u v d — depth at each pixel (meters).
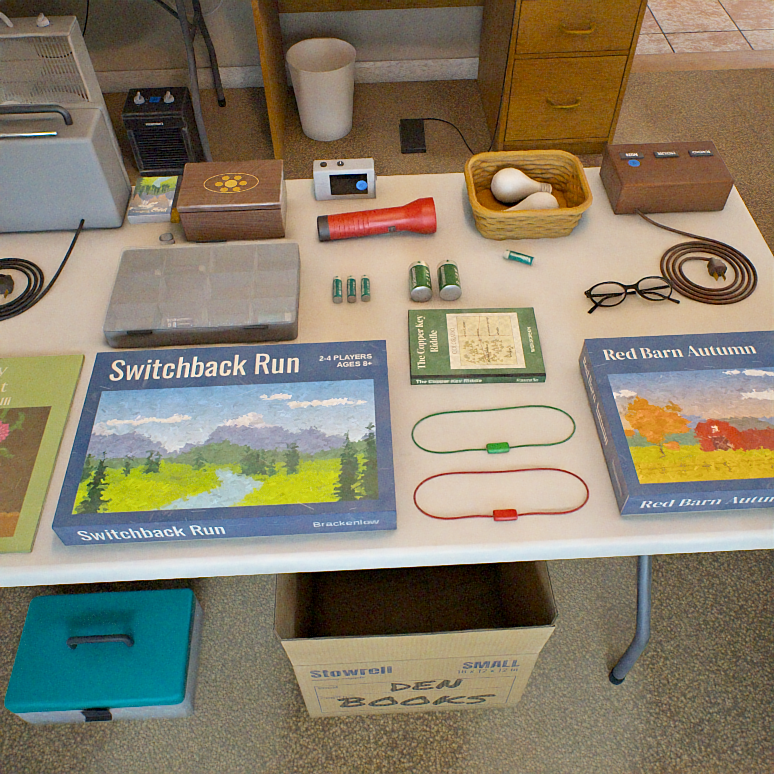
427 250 1.236
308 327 1.131
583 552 0.913
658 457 0.911
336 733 1.463
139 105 2.426
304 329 1.128
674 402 0.964
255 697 1.508
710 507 0.911
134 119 2.413
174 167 2.569
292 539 0.910
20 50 2.275
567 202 1.295
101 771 1.426
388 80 2.971
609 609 1.611
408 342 1.109
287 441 0.934
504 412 1.025
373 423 0.949
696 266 1.203
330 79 2.520
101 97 2.448
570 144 2.618
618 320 1.130
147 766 1.431
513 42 2.292
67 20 2.237
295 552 0.899
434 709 1.473
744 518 0.919
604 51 2.329
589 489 0.947
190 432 0.945
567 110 2.481
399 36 2.847
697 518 0.920
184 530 0.884
